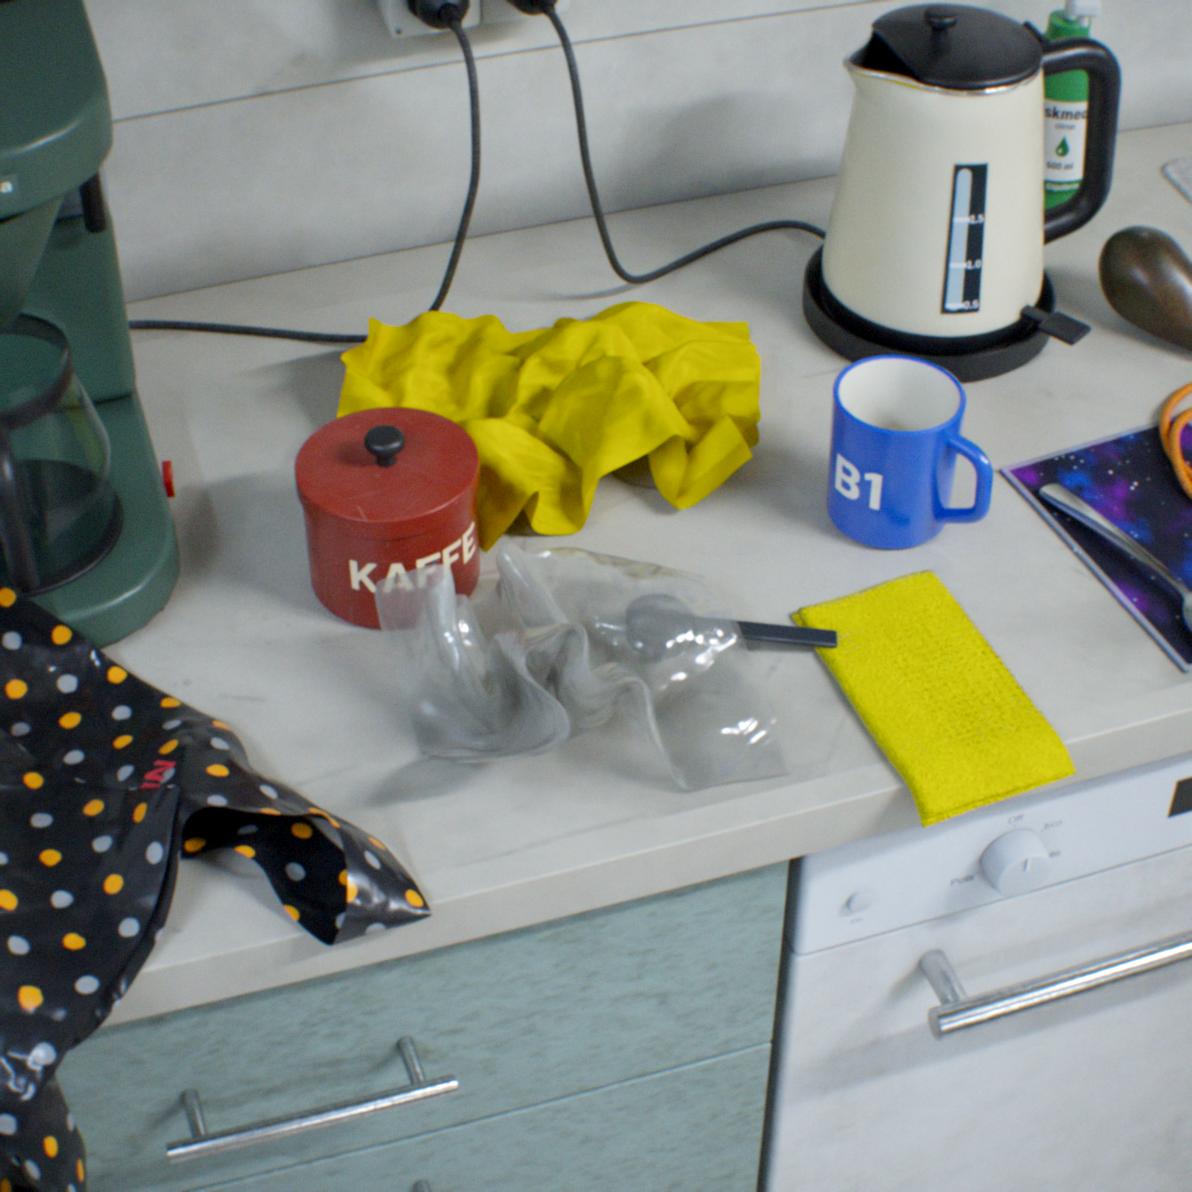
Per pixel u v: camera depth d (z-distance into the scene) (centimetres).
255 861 114.2
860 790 120.6
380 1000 121.8
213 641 129.9
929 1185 157.5
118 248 153.6
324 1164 130.5
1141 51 170.6
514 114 157.0
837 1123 147.4
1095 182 151.3
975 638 129.1
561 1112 134.6
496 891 115.7
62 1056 107.9
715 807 119.7
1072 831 133.2
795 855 121.8
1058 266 160.0
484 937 121.0
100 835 116.7
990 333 148.0
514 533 137.1
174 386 149.1
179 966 111.8
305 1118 120.1
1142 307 150.2
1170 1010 152.4
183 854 116.9
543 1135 135.6
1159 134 175.2
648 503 139.3
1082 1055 152.4
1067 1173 163.6
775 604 132.1
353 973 119.6
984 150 139.5
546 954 123.7
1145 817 134.8
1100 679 127.0
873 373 135.4
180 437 144.8
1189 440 143.7
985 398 147.6
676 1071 135.6
